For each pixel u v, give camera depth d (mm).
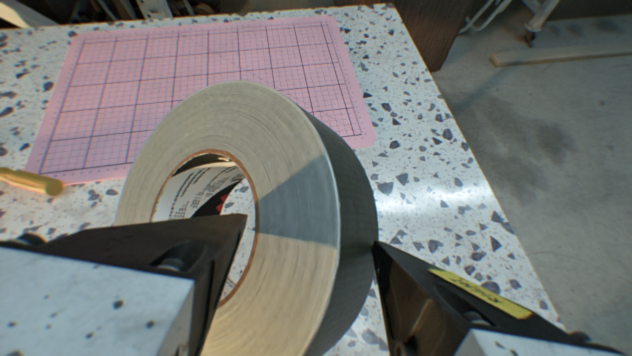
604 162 1461
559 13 2117
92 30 503
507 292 311
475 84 1711
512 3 2162
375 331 288
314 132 110
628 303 1127
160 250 65
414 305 80
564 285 1152
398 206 357
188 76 452
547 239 1246
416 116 431
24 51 471
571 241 1245
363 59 491
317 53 490
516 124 1566
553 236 1253
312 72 467
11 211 336
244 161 125
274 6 2033
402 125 421
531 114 1607
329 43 505
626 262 1208
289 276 103
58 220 332
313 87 450
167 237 74
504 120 1577
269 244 110
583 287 1151
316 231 101
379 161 389
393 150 399
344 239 100
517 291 312
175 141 153
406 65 487
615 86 1746
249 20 533
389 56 497
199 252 72
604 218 1305
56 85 433
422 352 73
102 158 373
